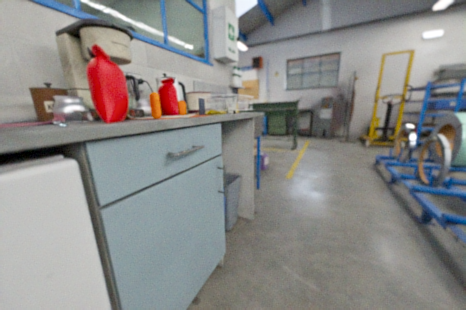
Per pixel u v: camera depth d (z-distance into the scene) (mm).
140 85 1080
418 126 3733
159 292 636
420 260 1124
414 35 4659
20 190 306
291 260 1153
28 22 706
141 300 570
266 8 5311
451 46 4416
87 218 400
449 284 970
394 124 5227
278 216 1625
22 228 312
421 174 1854
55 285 359
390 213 1620
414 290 944
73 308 391
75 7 860
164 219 626
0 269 294
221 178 965
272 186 2253
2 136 282
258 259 1168
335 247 1248
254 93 6872
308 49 5784
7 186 293
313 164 3070
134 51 1095
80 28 647
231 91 2240
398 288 957
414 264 1098
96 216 453
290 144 4804
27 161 356
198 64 1635
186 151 632
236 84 2163
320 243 1289
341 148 4175
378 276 1027
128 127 461
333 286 978
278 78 6389
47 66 764
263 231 1433
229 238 1366
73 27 643
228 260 1167
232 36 1833
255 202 1880
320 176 2531
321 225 1484
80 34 695
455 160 2064
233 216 1476
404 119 5102
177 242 697
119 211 481
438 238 1303
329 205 1781
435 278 1006
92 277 419
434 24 4464
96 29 634
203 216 842
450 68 4278
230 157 1535
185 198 716
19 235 309
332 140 5194
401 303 884
